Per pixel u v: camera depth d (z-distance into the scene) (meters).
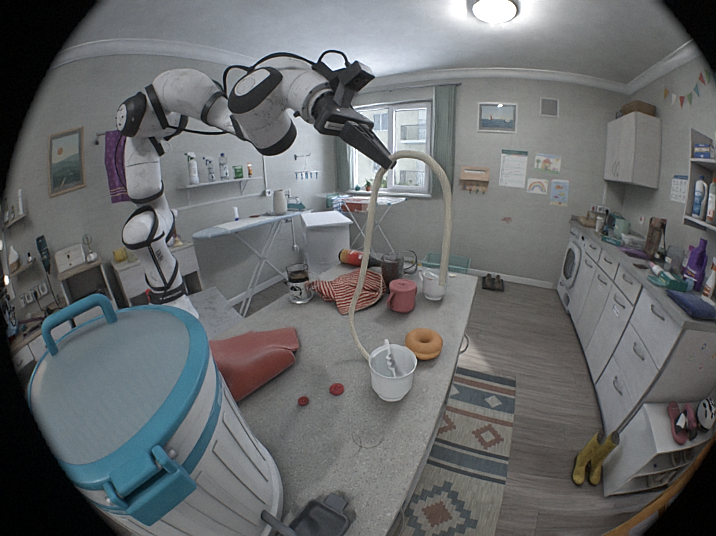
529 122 2.289
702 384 0.452
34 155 0.452
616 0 0.500
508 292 2.698
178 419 0.116
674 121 0.934
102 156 1.037
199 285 1.736
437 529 0.672
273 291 2.725
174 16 0.845
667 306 0.664
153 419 0.105
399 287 0.719
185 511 0.095
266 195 2.551
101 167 1.053
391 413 0.411
